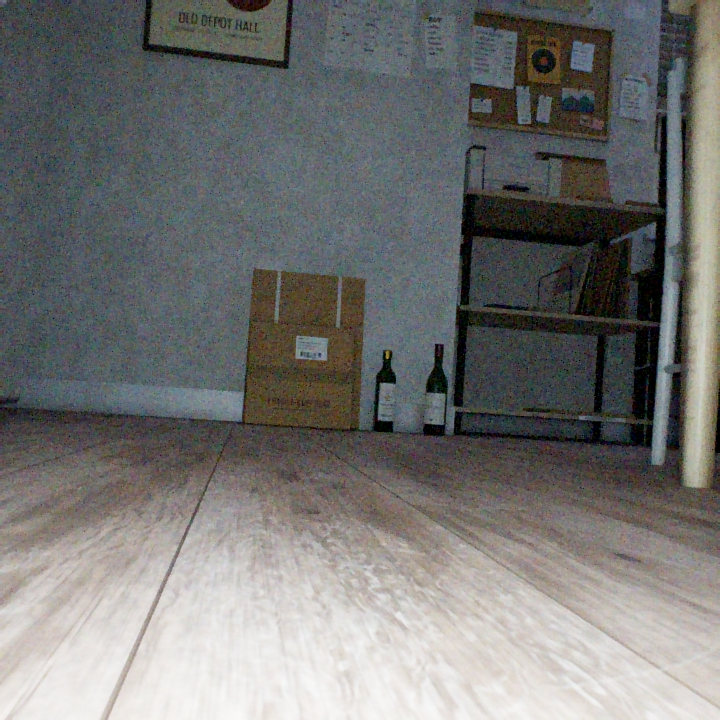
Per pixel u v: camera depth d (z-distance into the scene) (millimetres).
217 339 2505
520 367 3328
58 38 2474
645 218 2969
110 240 2470
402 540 484
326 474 891
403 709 213
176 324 2488
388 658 255
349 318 2498
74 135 2468
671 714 223
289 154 2566
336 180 2585
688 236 1112
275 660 246
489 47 3358
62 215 2452
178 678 225
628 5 3475
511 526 576
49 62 1813
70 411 2420
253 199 2542
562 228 3213
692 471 1070
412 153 2627
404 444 1746
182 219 2505
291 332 2440
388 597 337
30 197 1744
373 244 2593
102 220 2469
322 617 299
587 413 2894
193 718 198
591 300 3053
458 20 2672
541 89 3386
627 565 451
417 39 2647
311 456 1165
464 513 632
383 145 2613
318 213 2571
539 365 3340
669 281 1586
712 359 1079
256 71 2562
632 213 2910
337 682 230
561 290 3139
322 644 265
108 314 2459
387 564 407
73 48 2479
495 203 2901
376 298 2587
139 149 2495
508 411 2789
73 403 2418
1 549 380
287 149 2565
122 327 2463
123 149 2488
